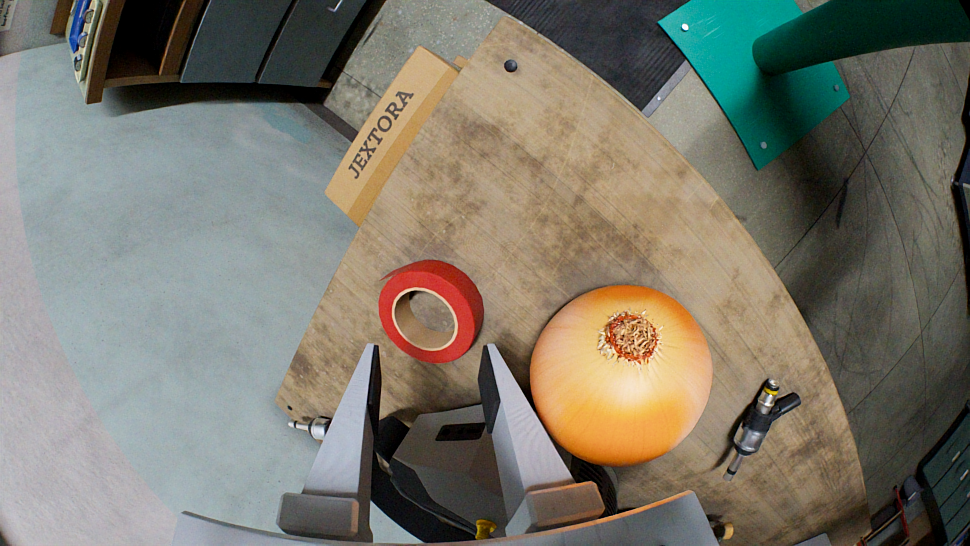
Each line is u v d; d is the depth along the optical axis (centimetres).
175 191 39.6
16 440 8.2
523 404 12.2
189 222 38.4
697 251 13.9
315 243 52.7
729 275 13.6
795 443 14.8
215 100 61.9
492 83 14.2
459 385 21.3
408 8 77.9
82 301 21.3
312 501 7.7
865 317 60.7
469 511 14.8
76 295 21.0
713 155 68.8
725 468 17.4
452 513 15.3
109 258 26.5
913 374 50.8
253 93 75.4
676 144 71.5
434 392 22.3
